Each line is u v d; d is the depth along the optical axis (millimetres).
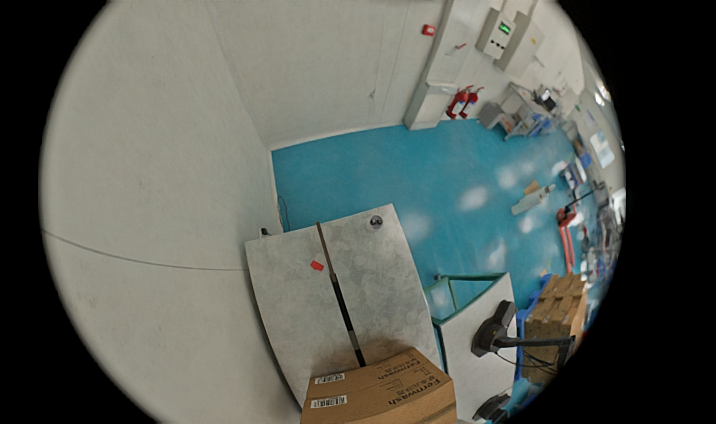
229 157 717
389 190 1478
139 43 127
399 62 1102
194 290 277
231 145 763
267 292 501
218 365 199
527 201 1122
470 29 692
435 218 1366
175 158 334
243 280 533
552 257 1009
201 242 378
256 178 1098
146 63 177
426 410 128
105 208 109
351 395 239
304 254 561
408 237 1305
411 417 123
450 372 321
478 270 1136
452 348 380
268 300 489
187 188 373
